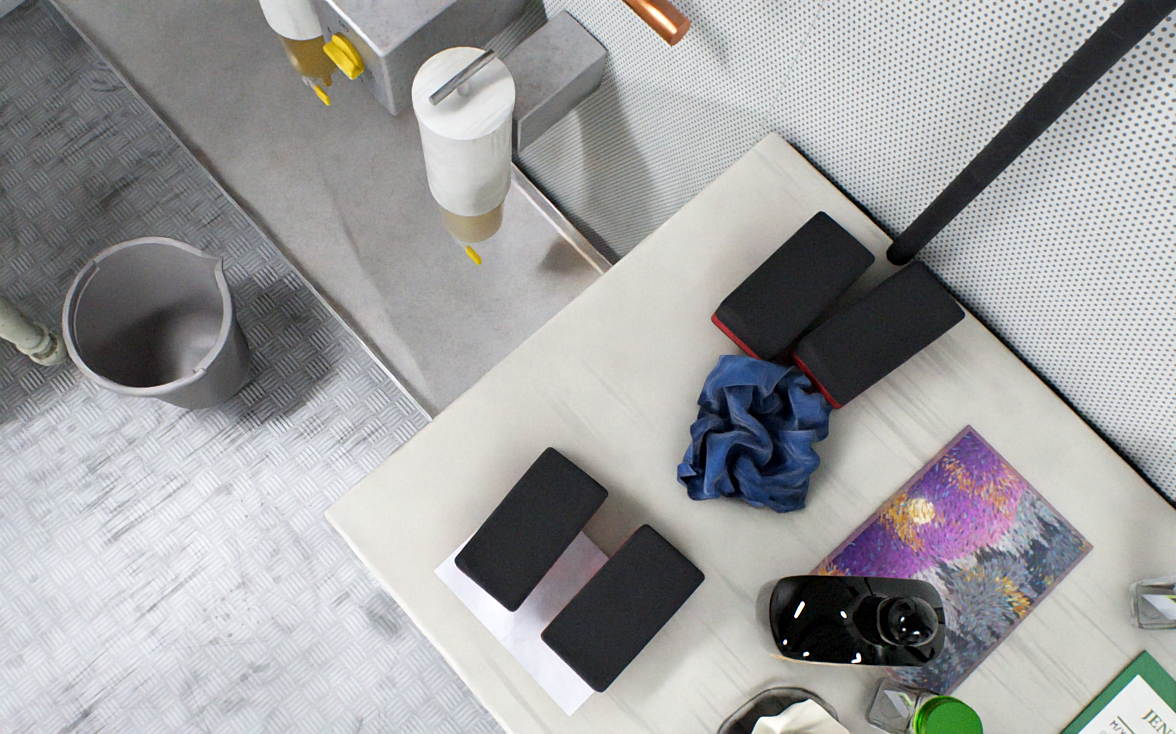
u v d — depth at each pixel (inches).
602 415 32.32
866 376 30.74
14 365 69.50
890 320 31.07
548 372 32.70
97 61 75.21
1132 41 20.83
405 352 56.79
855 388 30.66
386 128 60.19
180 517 66.77
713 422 30.96
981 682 30.16
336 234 58.59
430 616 30.83
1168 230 25.05
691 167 42.96
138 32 62.02
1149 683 29.95
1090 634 30.44
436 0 39.74
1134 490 31.49
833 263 31.66
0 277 71.10
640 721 30.01
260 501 66.96
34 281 70.99
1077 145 25.51
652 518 31.48
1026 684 30.12
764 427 30.87
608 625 29.09
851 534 31.20
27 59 75.36
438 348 56.82
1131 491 31.48
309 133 60.18
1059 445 31.87
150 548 66.30
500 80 38.24
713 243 33.71
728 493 31.21
